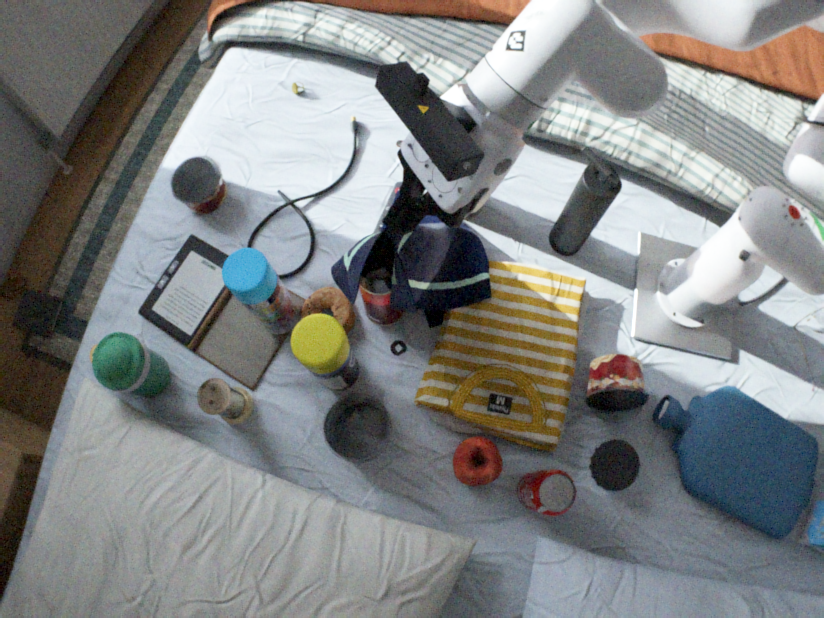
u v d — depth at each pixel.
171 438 0.681
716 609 0.590
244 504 0.633
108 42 1.506
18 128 1.332
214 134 0.942
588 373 0.805
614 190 0.681
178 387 0.789
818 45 0.980
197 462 0.661
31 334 1.377
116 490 0.621
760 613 0.582
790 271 0.566
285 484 0.679
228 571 0.584
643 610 0.591
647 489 0.748
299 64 0.998
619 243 0.878
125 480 0.627
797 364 0.814
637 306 0.831
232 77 0.988
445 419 0.765
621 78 0.406
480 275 0.802
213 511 0.618
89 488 0.626
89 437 0.661
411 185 0.532
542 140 0.941
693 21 0.437
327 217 0.886
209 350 0.805
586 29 0.372
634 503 0.741
